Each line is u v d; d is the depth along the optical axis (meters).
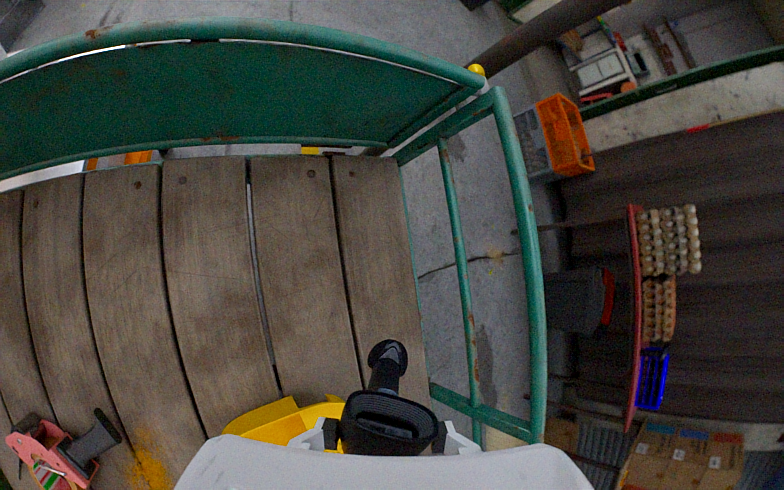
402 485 0.098
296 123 0.324
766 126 0.471
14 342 0.119
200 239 0.305
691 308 1.038
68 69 0.087
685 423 0.975
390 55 0.215
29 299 0.149
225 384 0.300
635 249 0.954
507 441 0.340
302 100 0.275
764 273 0.583
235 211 0.332
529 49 0.339
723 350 0.805
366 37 0.197
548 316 1.525
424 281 1.225
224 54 0.169
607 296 1.264
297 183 0.381
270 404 0.316
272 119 0.300
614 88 2.592
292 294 0.364
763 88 0.411
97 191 0.225
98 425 0.163
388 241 0.451
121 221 0.246
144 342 0.250
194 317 0.291
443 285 1.280
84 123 0.156
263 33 0.156
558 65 2.680
